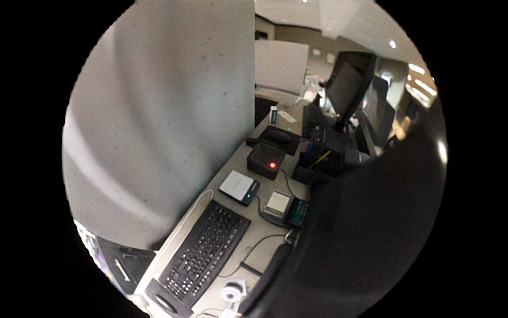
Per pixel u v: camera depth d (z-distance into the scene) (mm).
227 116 487
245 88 542
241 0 182
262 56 1127
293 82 1209
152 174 250
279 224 358
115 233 107
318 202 184
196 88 302
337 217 121
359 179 121
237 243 294
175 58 184
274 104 1087
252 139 581
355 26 951
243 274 239
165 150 280
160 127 239
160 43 120
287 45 910
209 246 278
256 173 489
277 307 57
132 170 189
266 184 462
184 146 333
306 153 437
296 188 449
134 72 114
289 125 725
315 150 433
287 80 1226
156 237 276
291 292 73
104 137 99
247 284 213
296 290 72
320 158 402
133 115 156
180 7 81
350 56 347
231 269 249
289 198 422
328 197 166
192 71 258
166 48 143
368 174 109
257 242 317
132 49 74
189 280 183
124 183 166
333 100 555
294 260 127
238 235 311
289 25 3057
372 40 1060
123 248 289
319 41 3103
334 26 1376
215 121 444
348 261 58
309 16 1625
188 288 155
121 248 265
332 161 421
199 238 300
